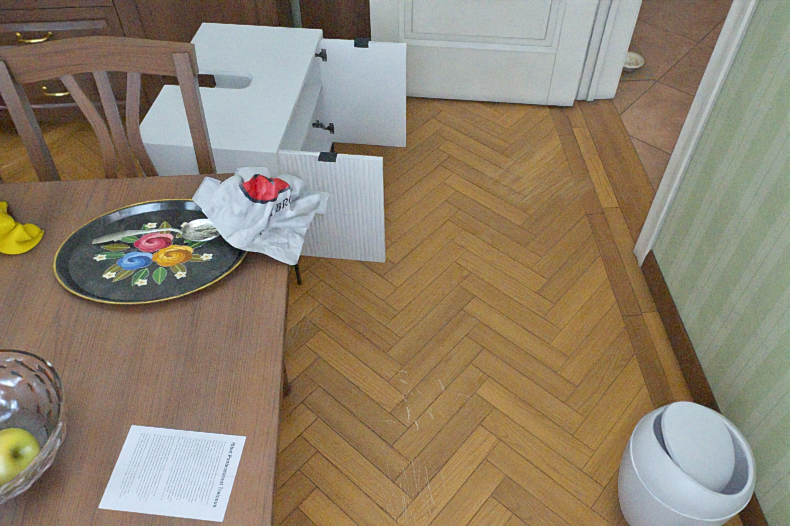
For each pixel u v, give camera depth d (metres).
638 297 2.089
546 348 1.966
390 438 1.780
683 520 1.375
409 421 1.813
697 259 1.808
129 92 1.412
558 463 1.730
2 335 1.106
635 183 2.440
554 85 2.674
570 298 2.089
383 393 1.871
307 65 1.980
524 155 2.550
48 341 1.097
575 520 1.633
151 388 1.037
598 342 1.978
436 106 2.763
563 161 2.524
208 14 2.281
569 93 2.694
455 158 2.544
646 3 3.316
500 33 2.537
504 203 2.375
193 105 1.412
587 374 1.908
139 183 1.353
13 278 1.188
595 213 2.338
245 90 1.897
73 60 1.355
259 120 1.804
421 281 2.140
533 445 1.763
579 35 2.498
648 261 2.107
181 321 1.122
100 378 1.050
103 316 1.130
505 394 1.866
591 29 2.541
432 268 2.176
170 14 2.273
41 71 1.361
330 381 1.898
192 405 1.017
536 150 2.569
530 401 1.850
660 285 2.032
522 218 2.325
